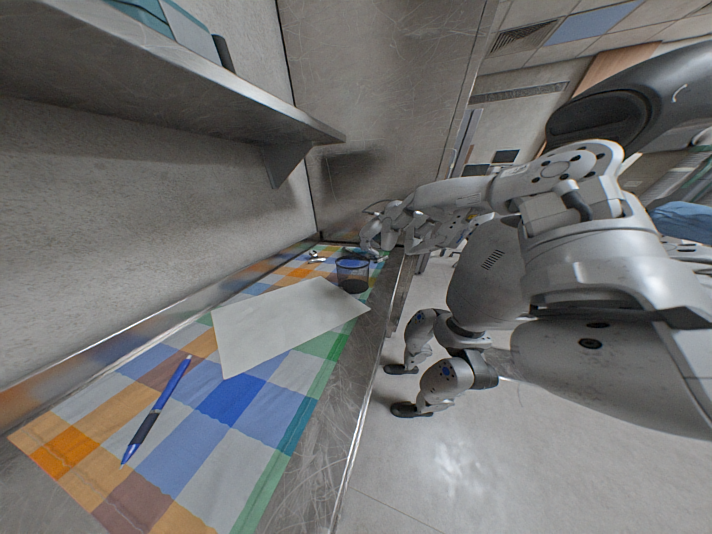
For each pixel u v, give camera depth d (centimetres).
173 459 17.6
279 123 27.9
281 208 55.9
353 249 70.1
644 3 168.3
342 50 41.2
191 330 33.4
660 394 7.4
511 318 31.2
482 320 35.0
